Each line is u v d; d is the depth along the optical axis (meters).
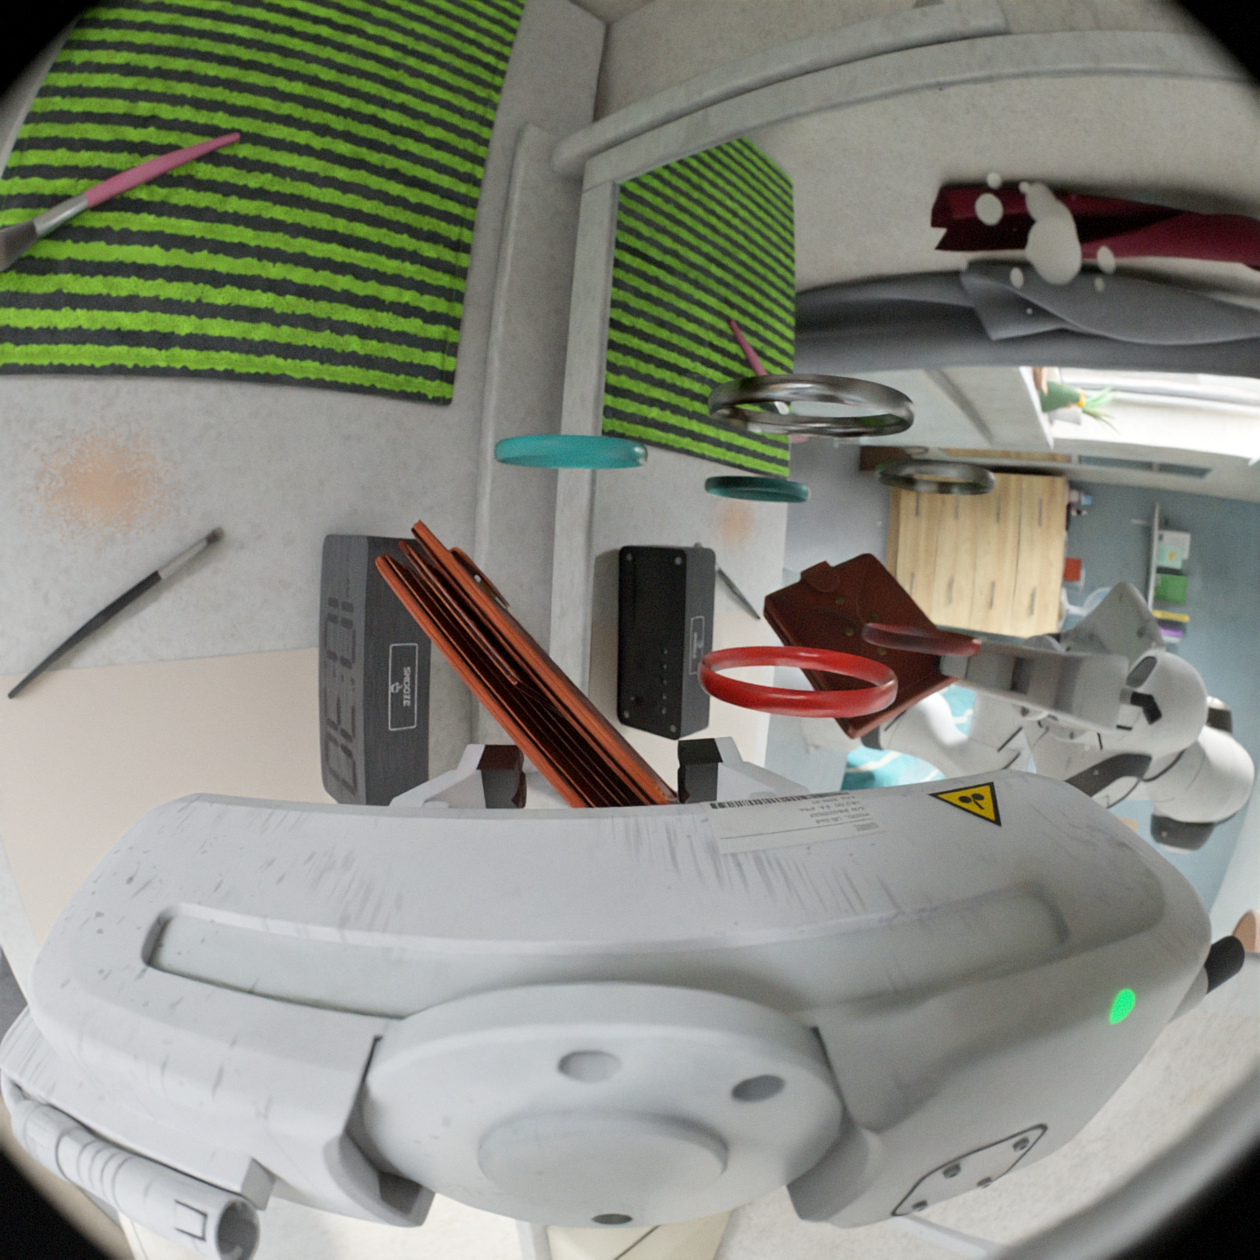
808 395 0.156
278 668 0.306
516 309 0.373
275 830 0.098
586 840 0.101
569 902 0.086
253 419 0.275
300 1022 0.058
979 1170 0.054
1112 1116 0.197
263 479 0.285
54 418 0.190
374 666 0.282
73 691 0.216
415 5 0.256
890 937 0.077
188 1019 0.053
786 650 0.232
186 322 0.231
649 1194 0.056
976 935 0.074
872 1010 0.060
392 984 0.070
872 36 0.198
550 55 0.352
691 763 0.147
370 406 0.325
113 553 0.228
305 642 0.318
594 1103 0.052
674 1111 0.053
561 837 0.102
